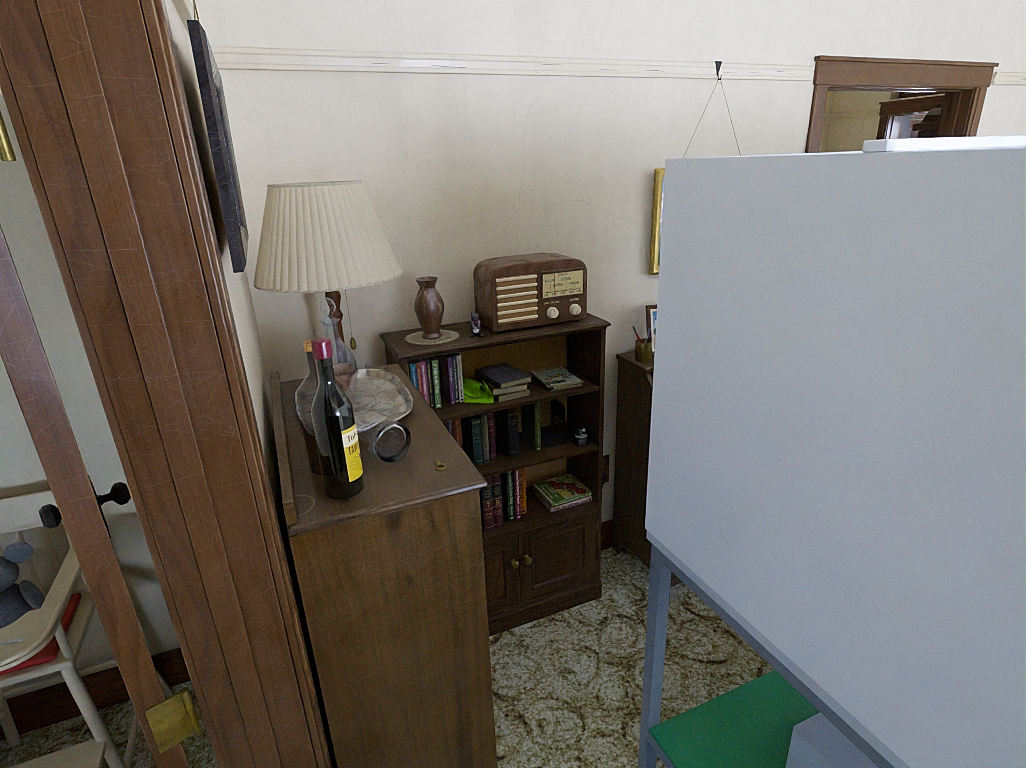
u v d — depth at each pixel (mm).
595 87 2104
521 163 2087
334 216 1549
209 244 712
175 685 2189
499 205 2105
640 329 2536
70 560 1710
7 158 588
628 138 2220
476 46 1901
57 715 2049
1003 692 749
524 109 2029
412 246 2029
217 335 733
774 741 1655
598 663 2215
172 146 643
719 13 2202
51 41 572
